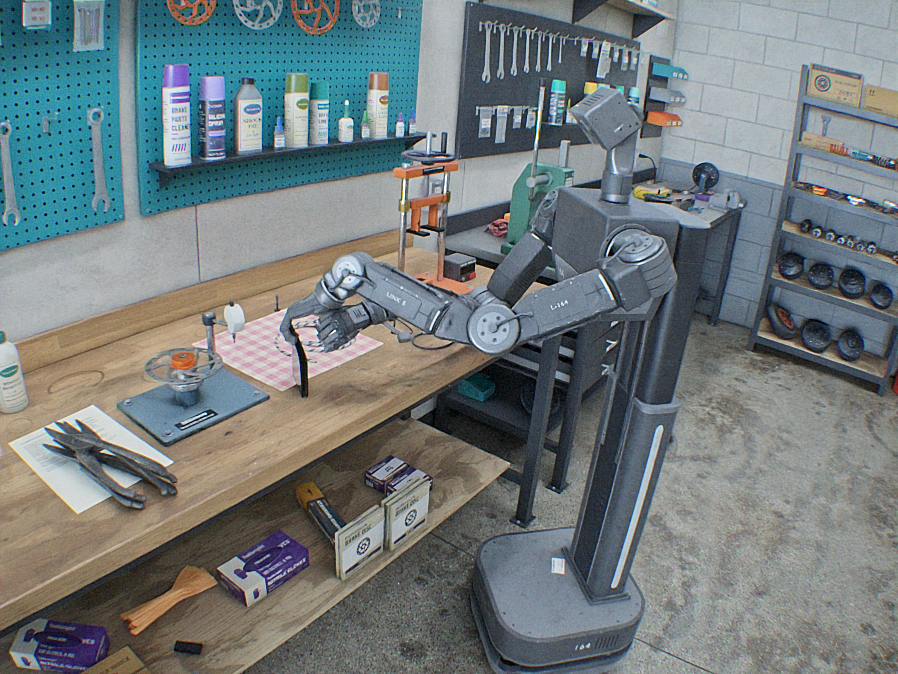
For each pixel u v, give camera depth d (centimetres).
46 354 137.3
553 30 272.7
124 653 134.8
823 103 324.6
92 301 146.1
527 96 271.9
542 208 154.6
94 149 128.4
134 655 134.9
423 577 209.7
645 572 215.5
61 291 138.3
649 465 152.1
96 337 147.8
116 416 122.3
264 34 158.8
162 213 155.3
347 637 183.3
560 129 304.5
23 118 115.5
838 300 353.9
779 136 383.5
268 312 175.7
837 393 350.6
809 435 305.0
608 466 162.9
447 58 225.4
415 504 194.5
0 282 124.5
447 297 145.8
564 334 260.9
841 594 200.0
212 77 143.7
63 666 131.7
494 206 277.7
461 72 233.1
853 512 245.1
